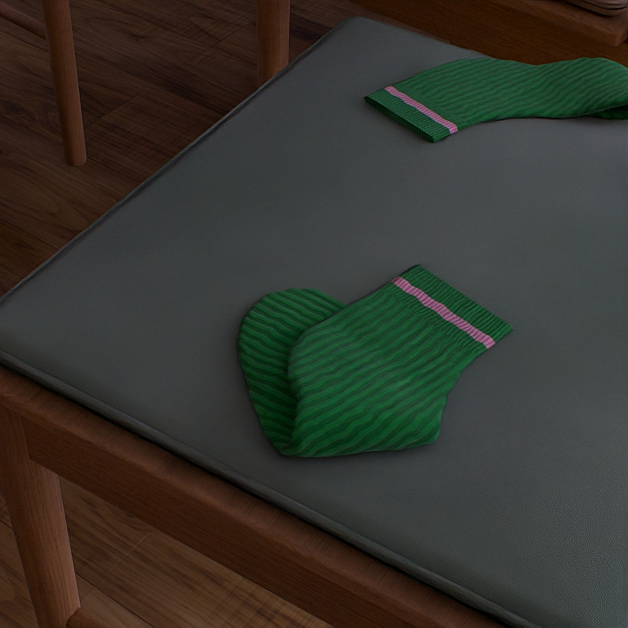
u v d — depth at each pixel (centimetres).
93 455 61.4
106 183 142.3
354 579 52.7
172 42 167.5
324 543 53.9
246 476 54.5
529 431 55.8
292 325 59.8
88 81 159.3
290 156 72.0
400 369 57.1
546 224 67.1
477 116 74.5
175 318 61.1
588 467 54.4
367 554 52.3
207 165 71.6
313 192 69.0
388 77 79.2
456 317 60.5
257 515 55.0
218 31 170.1
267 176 70.4
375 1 104.4
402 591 52.1
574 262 64.8
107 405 57.6
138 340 60.0
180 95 157.2
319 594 57.2
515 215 67.6
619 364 59.3
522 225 66.9
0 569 101.0
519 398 57.2
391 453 54.8
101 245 65.8
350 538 52.2
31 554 72.0
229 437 55.6
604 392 57.8
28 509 68.8
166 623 97.4
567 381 58.2
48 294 62.7
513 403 57.0
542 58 96.5
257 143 73.3
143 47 166.2
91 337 60.2
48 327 60.8
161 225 67.0
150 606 98.6
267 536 54.5
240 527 55.3
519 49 97.5
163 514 61.1
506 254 65.0
